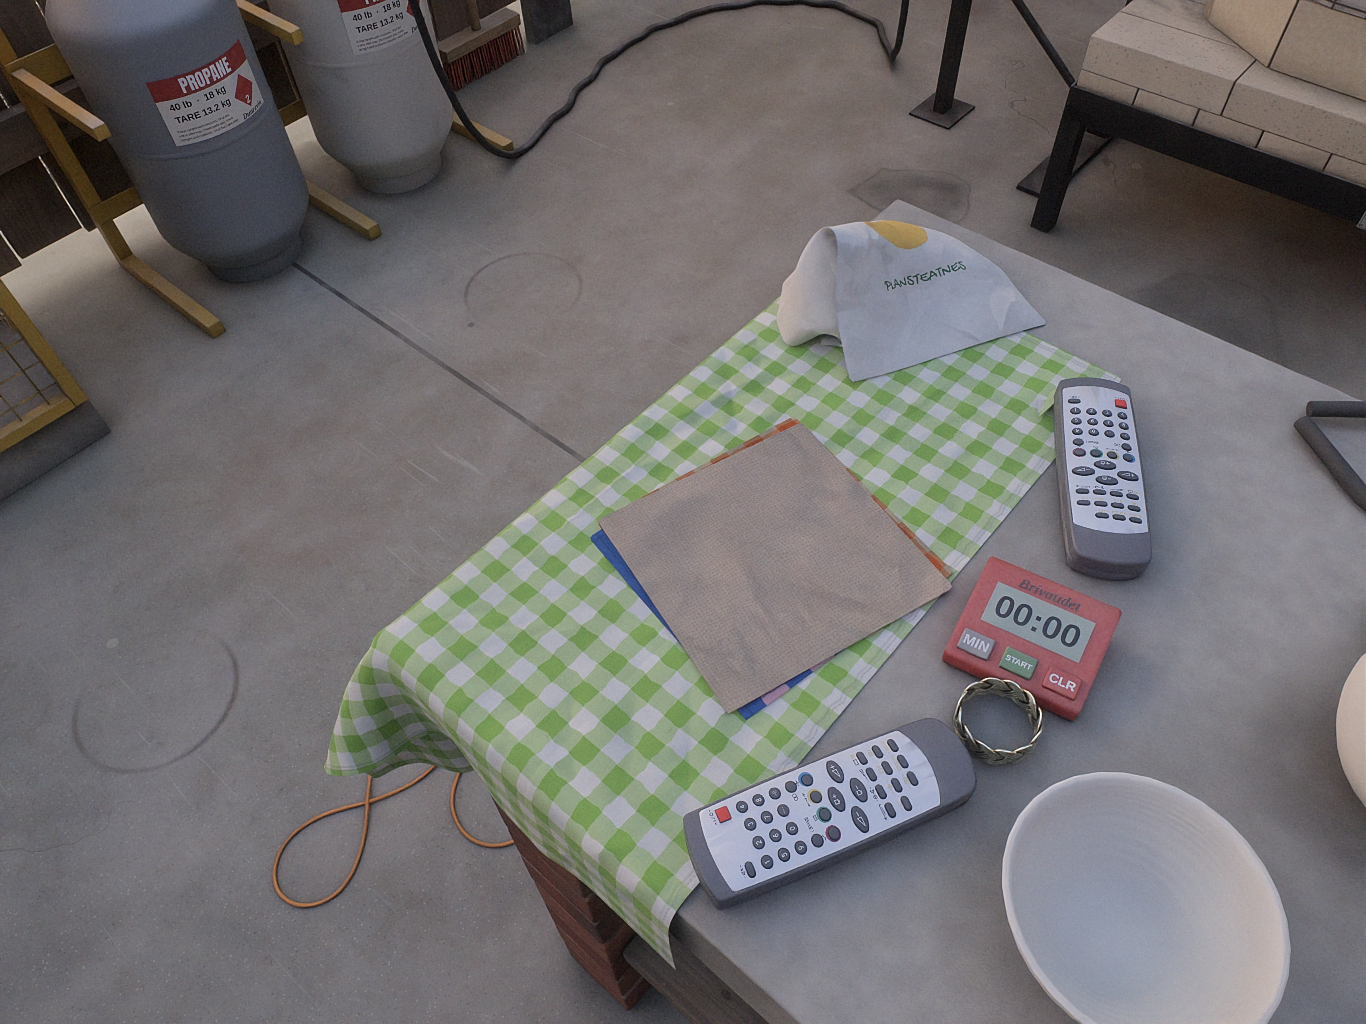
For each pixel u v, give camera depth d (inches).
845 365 31.13
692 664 24.89
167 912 51.17
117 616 62.51
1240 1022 17.74
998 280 32.42
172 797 54.99
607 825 22.38
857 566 26.33
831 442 29.20
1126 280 77.85
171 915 51.07
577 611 25.99
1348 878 21.12
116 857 53.05
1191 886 20.27
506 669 25.03
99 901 51.66
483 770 24.92
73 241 86.77
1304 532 26.59
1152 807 20.49
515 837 34.69
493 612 26.08
